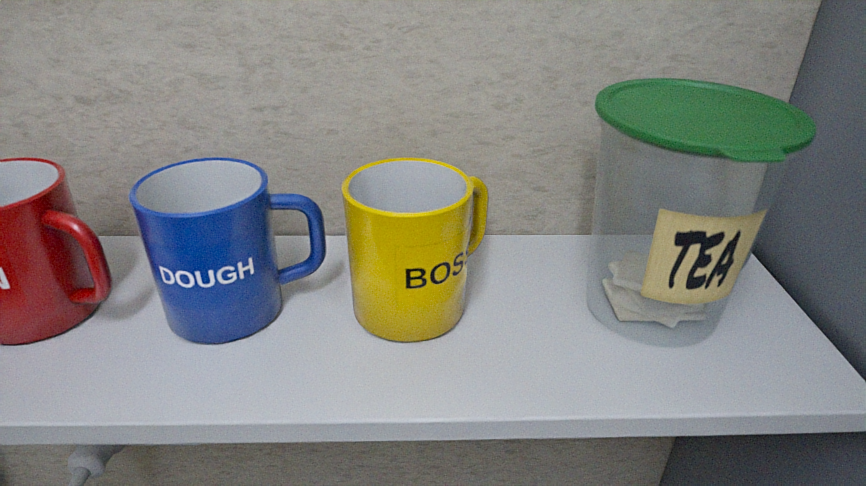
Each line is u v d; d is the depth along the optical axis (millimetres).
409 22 413
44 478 651
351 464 655
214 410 333
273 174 469
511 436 339
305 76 430
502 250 480
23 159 385
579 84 440
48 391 342
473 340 387
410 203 411
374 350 377
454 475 671
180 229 330
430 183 400
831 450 403
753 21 420
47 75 423
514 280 445
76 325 392
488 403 341
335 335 389
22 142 448
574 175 479
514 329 397
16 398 337
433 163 392
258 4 403
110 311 405
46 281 362
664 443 655
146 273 444
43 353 368
